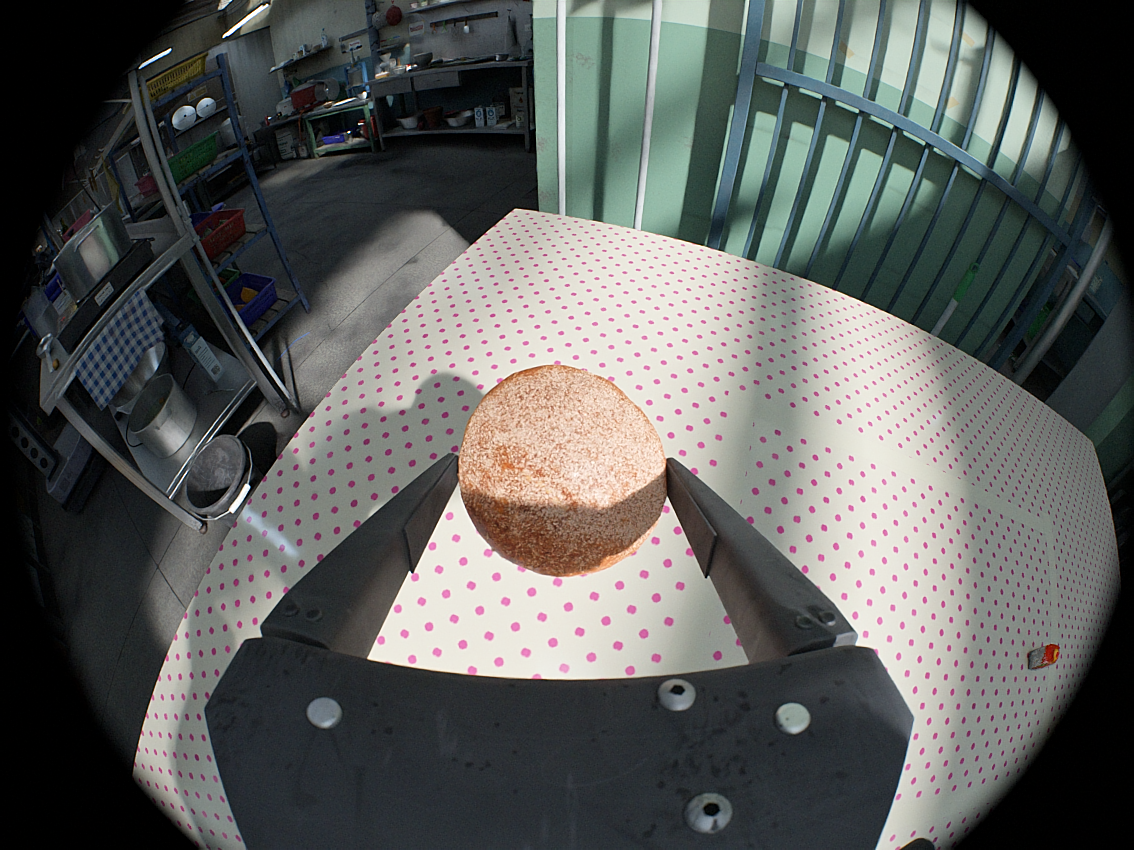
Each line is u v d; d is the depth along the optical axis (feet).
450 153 9.897
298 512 1.165
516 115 9.099
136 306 1.807
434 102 10.900
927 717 0.714
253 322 4.648
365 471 1.272
